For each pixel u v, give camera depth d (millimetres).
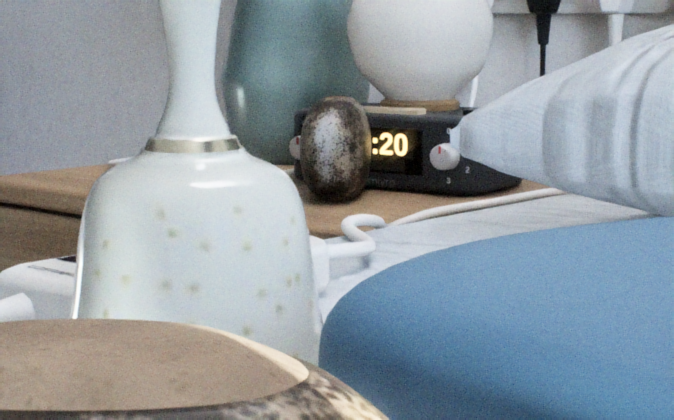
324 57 1174
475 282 289
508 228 662
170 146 366
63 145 1704
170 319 351
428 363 268
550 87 580
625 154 551
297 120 1062
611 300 265
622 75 558
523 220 687
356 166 952
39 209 1082
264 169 371
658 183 545
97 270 360
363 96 1209
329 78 1174
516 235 328
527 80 1233
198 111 370
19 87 1752
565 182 578
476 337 265
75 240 1041
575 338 251
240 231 355
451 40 1011
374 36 1019
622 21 1137
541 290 277
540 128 576
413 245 618
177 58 369
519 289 280
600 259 296
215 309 352
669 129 538
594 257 299
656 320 250
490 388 253
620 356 239
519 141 583
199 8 365
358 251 552
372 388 282
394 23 1008
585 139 562
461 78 1035
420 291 291
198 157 364
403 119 1007
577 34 1193
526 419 243
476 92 1242
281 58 1168
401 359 275
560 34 1204
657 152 542
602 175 561
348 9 1199
